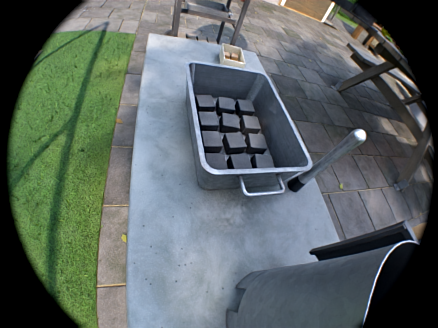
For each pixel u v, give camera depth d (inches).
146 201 13.14
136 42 54.40
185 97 19.92
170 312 10.09
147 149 15.35
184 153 16.15
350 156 53.99
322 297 5.09
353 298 4.10
